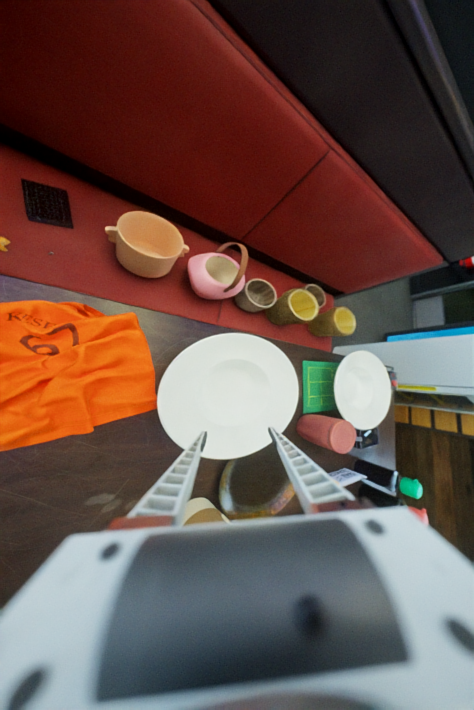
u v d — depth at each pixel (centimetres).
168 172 50.7
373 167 47.9
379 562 6.1
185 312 69.0
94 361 28.9
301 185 51.0
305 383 53.9
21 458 25.9
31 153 53.7
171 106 38.1
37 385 27.2
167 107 38.3
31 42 32.0
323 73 34.3
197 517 31.2
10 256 48.1
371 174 49.6
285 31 30.6
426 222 61.6
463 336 115.4
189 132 41.9
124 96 37.4
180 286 68.8
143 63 33.1
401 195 54.0
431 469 155.6
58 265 52.5
